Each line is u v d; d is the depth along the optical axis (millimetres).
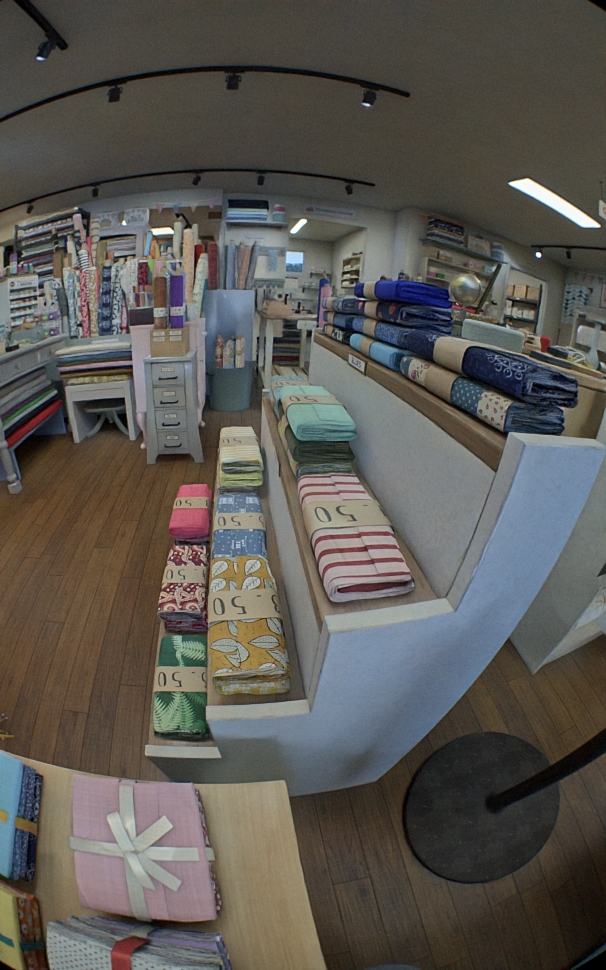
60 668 798
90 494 1637
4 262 3814
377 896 339
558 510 221
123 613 1033
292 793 566
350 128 1755
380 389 404
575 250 3129
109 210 3260
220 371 2651
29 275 1719
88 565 1202
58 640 883
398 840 471
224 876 152
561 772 341
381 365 424
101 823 148
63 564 1183
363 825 517
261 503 679
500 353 253
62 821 159
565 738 622
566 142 985
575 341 4213
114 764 591
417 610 259
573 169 1274
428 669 304
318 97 1325
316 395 513
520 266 4139
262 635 353
